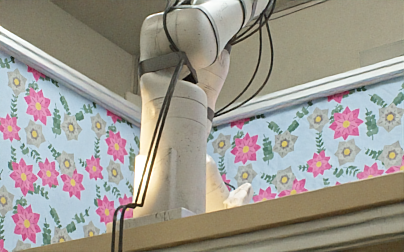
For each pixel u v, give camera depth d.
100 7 3.620
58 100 2.384
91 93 2.462
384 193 0.865
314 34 3.426
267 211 0.943
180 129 1.122
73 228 2.313
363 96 2.383
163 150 1.106
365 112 2.361
